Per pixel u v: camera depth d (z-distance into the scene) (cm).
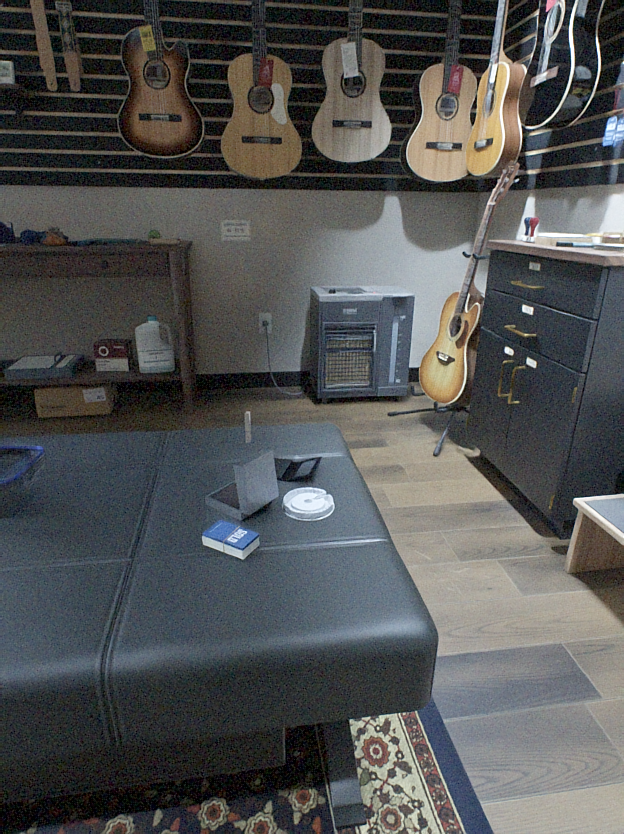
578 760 97.5
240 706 66.6
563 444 148.6
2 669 61.6
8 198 246.5
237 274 274.4
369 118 236.8
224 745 77.3
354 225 273.6
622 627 128.9
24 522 89.9
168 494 99.1
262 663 64.9
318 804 89.3
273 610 70.6
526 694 110.8
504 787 92.8
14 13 220.0
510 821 87.7
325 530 88.5
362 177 263.6
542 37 183.6
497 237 260.5
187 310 268.9
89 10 223.2
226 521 90.6
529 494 167.5
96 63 230.4
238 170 236.6
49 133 238.8
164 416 255.9
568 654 120.9
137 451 116.3
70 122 237.2
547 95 180.1
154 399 278.4
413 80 250.7
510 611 133.7
